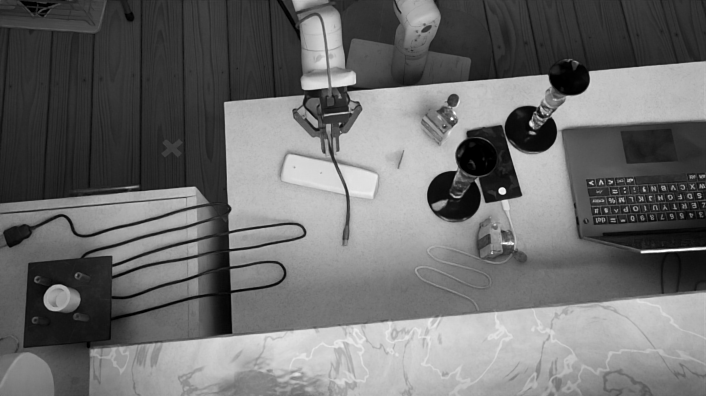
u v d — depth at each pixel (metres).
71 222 1.047
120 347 0.796
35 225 1.041
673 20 2.089
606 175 1.137
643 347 0.792
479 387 0.779
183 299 1.004
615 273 1.101
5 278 1.024
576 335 0.797
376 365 0.787
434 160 1.164
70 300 0.890
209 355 0.792
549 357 0.789
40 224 1.041
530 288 1.094
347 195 1.117
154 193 1.067
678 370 0.783
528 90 1.205
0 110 2.007
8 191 1.928
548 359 0.788
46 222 1.044
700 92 1.201
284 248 1.117
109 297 0.923
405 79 1.651
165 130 1.984
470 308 1.085
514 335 0.797
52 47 2.073
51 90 2.027
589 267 1.104
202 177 1.937
